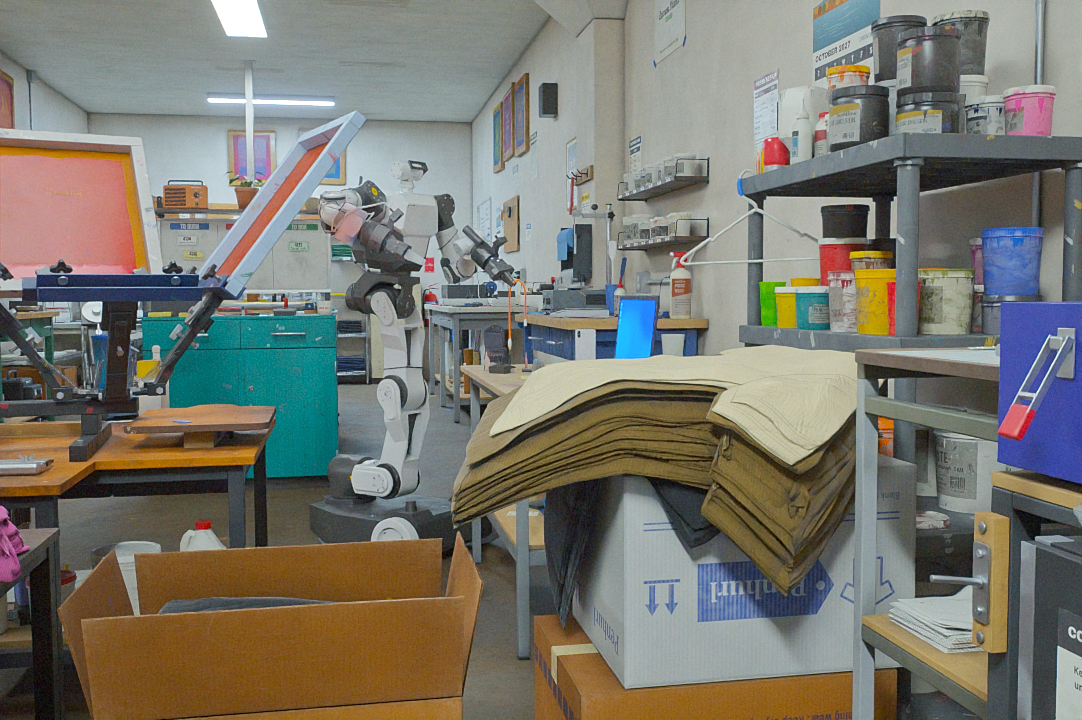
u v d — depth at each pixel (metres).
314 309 6.378
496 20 7.483
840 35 3.116
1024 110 1.986
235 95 10.150
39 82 9.413
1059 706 0.943
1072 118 2.136
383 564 1.861
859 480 1.572
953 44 2.034
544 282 7.777
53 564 2.046
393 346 3.975
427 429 7.686
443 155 11.910
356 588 1.868
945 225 2.593
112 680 1.456
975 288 2.166
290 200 2.748
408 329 4.029
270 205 3.134
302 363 5.304
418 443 4.061
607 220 5.321
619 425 1.650
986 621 1.135
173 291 2.472
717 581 1.747
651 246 4.840
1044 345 1.044
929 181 2.460
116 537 4.321
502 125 9.557
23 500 2.187
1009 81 2.335
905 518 1.805
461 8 7.162
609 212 5.284
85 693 1.478
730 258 4.038
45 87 9.602
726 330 4.093
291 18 7.398
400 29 7.724
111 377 2.556
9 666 2.505
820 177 2.408
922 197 2.694
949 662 1.372
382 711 1.554
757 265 2.656
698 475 1.657
